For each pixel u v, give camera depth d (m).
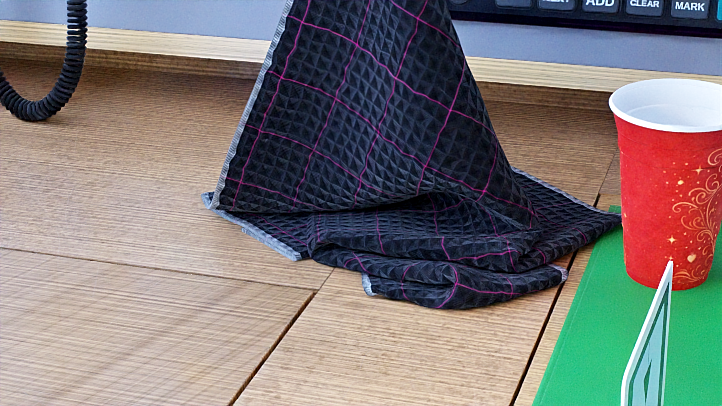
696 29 0.954
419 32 0.814
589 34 0.990
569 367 0.733
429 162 0.831
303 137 0.876
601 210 0.910
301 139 0.877
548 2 0.980
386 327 0.785
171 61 1.200
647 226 0.791
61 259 0.875
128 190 0.972
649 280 0.809
